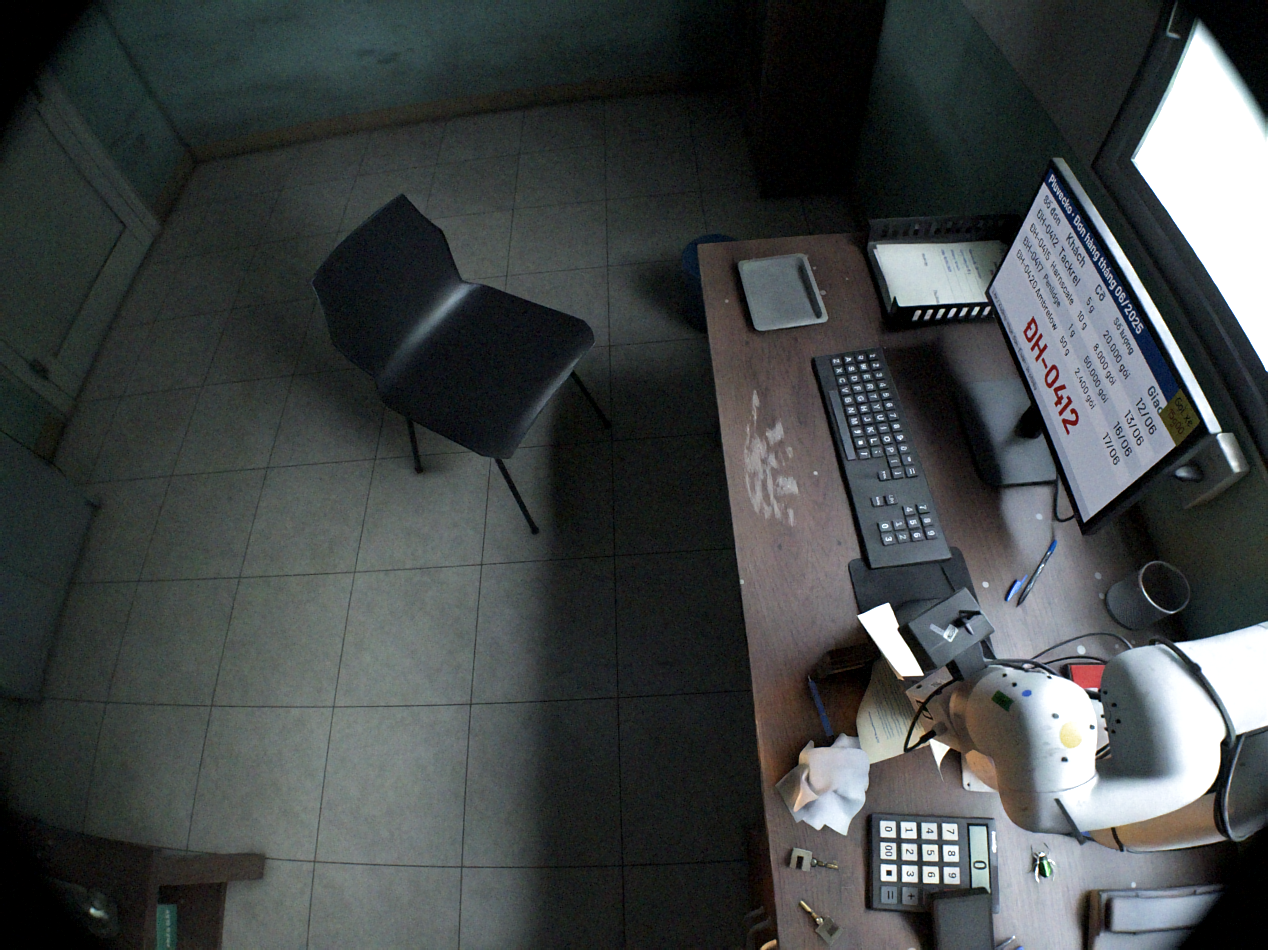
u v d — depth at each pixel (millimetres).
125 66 2531
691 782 1528
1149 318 719
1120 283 762
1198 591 880
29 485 1767
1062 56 1067
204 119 2903
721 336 1265
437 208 2684
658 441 2013
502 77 2874
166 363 2393
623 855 1460
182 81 2708
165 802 1580
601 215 2562
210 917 1313
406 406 1576
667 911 1393
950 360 1191
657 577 1793
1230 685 393
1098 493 849
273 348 2367
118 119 2531
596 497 1934
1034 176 1230
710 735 1578
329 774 1598
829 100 2159
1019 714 439
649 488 1934
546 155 2800
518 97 2968
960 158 1541
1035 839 795
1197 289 853
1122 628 919
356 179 2857
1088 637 919
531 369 1619
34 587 1754
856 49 1991
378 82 2845
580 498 1937
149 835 1537
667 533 1856
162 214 2864
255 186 2932
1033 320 980
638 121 2872
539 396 1582
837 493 1076
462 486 1993
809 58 2022
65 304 2299
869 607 973
